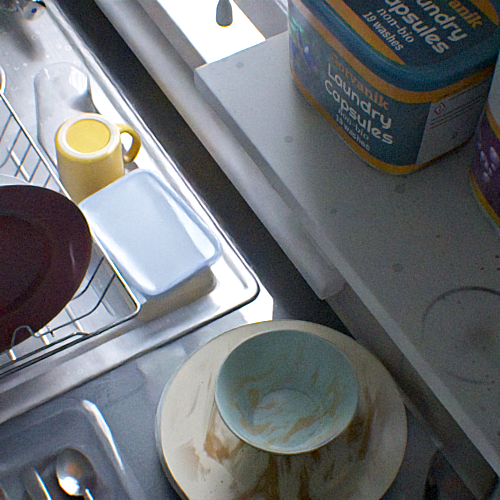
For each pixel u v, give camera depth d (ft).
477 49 2.544
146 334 4.620
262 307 4.711
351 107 2.713
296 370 4.381
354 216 2.714
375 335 4.500
